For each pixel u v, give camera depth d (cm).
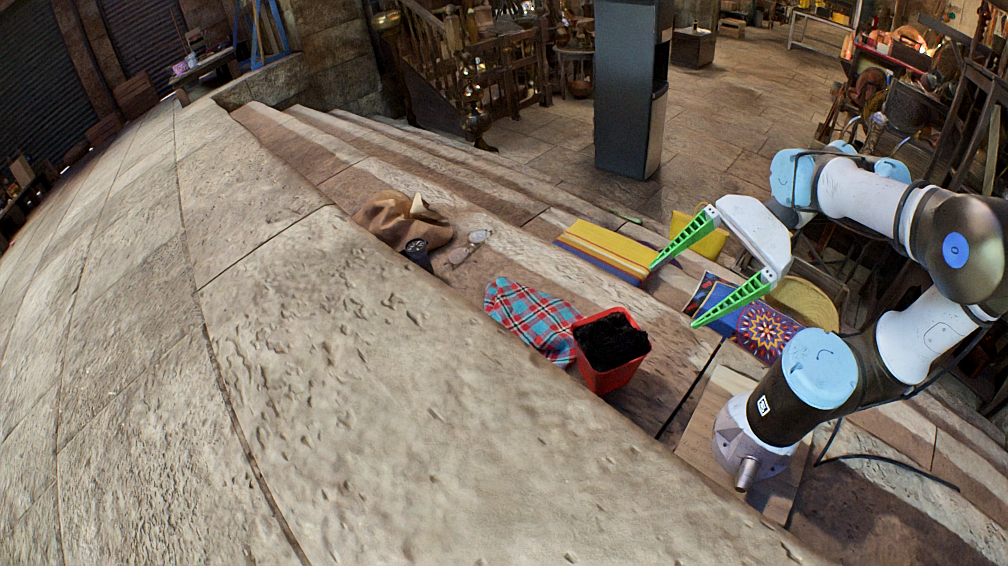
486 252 79.2
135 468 31.3
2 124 186.8
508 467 31.2
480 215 88.6
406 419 35.3
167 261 61.5
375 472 31.7
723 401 49.6
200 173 92.8
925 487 31.9
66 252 82.5
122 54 294.3
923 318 22.9
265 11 255.5
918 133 104.0
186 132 143.3
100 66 271.9
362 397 37.4
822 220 131.0
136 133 218.6
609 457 30.8
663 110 202.0
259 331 45.2
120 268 64.2
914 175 110.3
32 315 59.7
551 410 34.6
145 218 80.2
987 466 38.1
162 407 37.6
